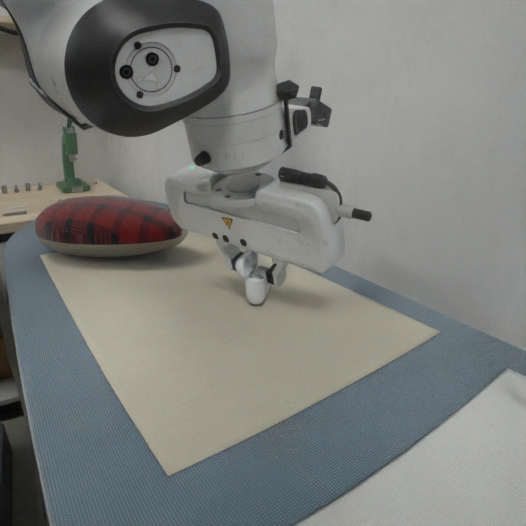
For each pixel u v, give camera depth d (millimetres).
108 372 308
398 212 544
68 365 313
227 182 394
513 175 406
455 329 400
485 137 424
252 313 418
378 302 457
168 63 234
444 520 191
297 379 314
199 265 543
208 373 316
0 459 842
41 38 267
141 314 404
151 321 391
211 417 268
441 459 232
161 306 423
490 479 215
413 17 463
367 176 578
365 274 615
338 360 341
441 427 260
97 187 1550
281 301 448
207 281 492
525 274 414
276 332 383
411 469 225
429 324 410
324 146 638
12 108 1452
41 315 389
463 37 418
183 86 246
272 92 310
